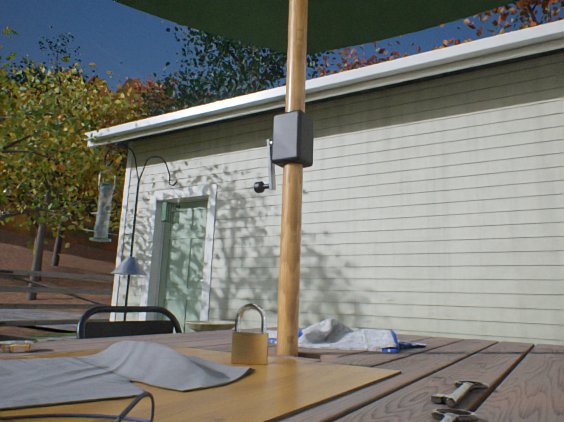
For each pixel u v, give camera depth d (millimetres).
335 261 4622
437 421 372
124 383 460
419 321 4101
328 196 4801
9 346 695
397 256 4314
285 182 855
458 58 3897
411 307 4160
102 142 6237
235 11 1855
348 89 4439
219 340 1005
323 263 4683
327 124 4973
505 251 3852
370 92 4784
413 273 4206
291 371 587
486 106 4158
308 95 4663
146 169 6310
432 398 438
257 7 1859
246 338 643
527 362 790
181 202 6071
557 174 3767
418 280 4174
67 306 9208
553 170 3789
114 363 564
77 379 473
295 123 853
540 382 583
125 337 1003
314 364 658
